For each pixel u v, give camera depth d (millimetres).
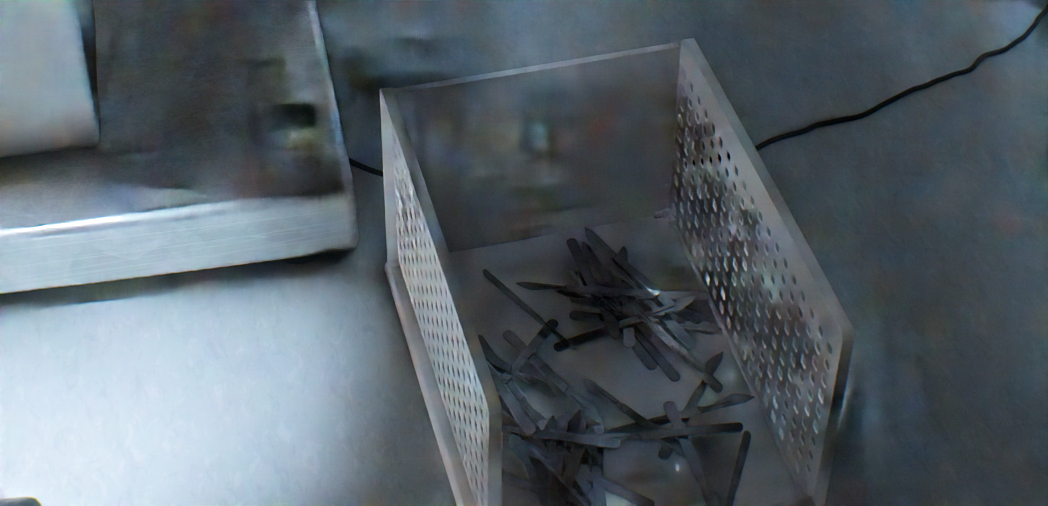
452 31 2258
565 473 1680
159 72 2034
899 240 1937
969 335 1821
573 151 1895
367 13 2293
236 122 1961
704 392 1770
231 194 1871
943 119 2092
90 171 1905
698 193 1863
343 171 1895
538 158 1890
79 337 1868
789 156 2053
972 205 1975
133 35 2089
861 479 1681
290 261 1944
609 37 2238
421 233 1737
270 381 1814
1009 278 1882
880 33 2226
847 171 2029
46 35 1838
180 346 1855
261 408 1786
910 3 2272
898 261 1912
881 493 1666
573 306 1871
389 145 1833
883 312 1854
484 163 1878
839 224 1962
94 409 1788
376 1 2312
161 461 1734
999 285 1875
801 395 1630
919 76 2157
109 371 1829
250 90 2003
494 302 1880
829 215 1973
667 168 1937
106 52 2065
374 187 2038
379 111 2142
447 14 2286
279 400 1793
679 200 1929
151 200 1867
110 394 1804
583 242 1943
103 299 1911
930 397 1758
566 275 1907
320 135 1940
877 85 2146
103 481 1715
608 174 1924
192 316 1888
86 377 1823
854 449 1711
